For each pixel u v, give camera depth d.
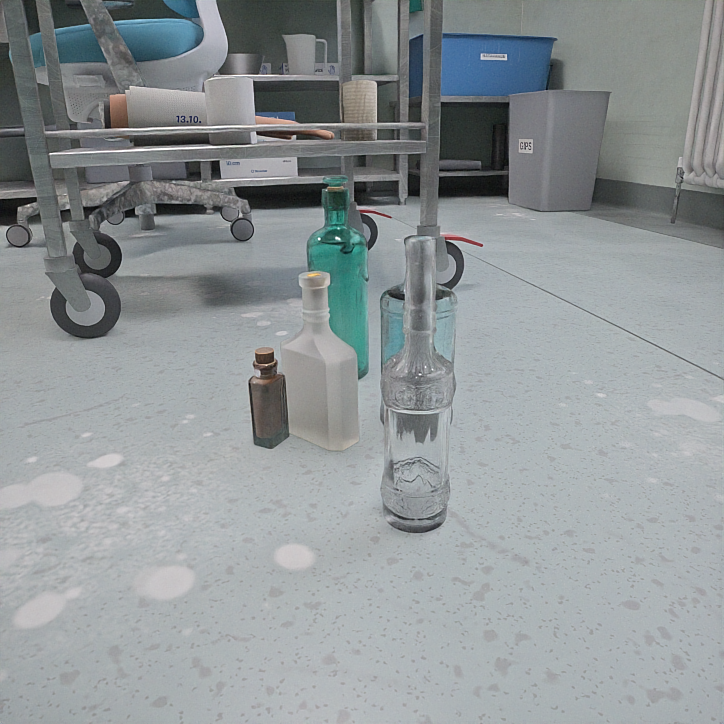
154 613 0.366
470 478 0.507
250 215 1.607
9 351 0.826
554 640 0.342
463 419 0.611
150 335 0.881
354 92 0.989
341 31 1.234
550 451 0.547
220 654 0.337
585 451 0.546
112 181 2.195
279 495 0.488
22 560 0.412
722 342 0.817
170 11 2.437
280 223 1.942
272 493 0.491
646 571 0.394
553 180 2.086
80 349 0.829
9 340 0.872
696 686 0.308
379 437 0.578
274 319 0.946
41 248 1.611
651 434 0.573
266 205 2.437
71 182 1.148
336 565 0.408
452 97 2.359
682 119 1.873
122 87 1.378
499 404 0.643
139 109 1.023
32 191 2.021
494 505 0.470
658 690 0.307
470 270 1.253
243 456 0.548
